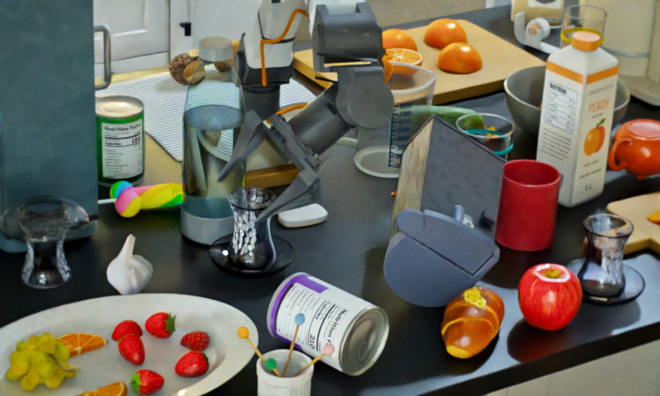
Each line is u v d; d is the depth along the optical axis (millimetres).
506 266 2177
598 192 2365
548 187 2178
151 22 4080
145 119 2539
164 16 4092
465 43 2727
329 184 2370
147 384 1846
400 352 1977
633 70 2724
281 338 1953
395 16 3456
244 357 1908
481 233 2015
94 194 2169
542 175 2244
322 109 1991
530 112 2468
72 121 2107
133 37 4071
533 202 2182
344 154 2461
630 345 2057
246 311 2047
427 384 1918
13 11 2002
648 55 2714
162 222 2246
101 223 2236
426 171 2084
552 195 2189
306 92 2658
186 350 1948
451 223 1994
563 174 2323
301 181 1957
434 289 2057
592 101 2274
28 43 2030
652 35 2687
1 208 2120
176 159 2418
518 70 2582
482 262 2022
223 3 4174
